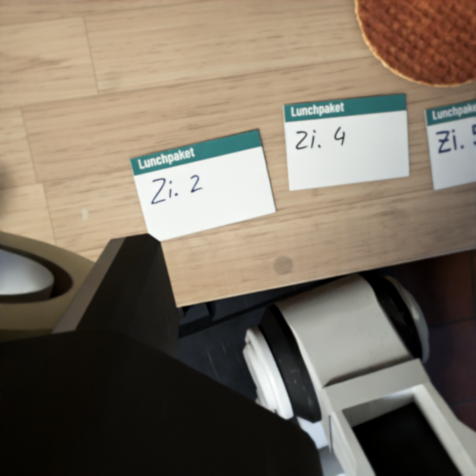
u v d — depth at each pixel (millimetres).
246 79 346
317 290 708
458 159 377
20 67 324
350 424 637
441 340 1379
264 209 361
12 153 331
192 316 1042
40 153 333
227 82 345
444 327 1374
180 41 336
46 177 336
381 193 373
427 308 1358
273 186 360
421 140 372
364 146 365
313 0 345
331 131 359
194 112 344
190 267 360
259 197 359
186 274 360
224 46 341
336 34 351
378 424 638
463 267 1356
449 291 1361
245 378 1126
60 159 336
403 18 350
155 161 344
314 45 350
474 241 390
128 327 78
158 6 331
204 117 346
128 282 89
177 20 334
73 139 335
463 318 1379
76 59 328
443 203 382
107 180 342
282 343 658
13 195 335
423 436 619
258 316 1109
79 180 340
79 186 340
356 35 353
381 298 671
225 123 349
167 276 114
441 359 1388
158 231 352
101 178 342
